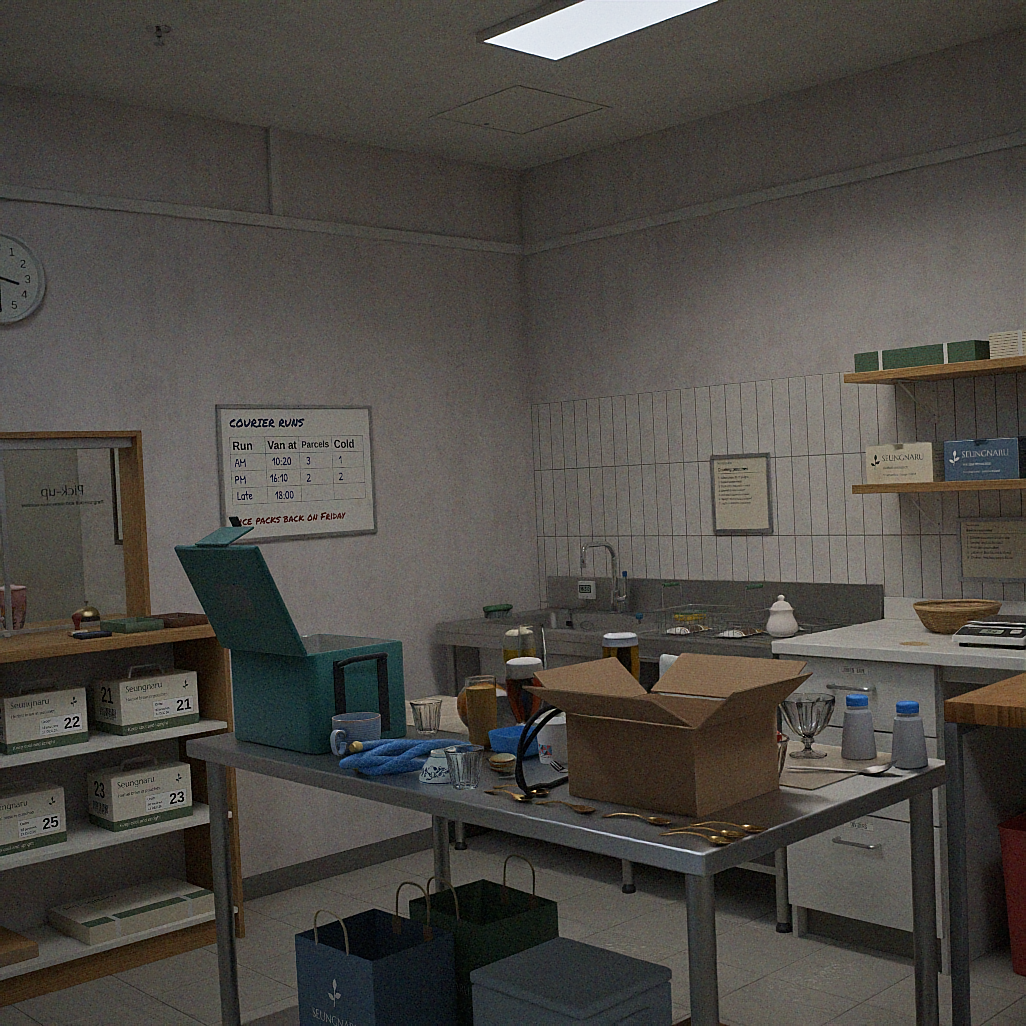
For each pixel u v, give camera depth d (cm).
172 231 432.2
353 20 356.6
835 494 439.8
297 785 462.1
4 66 377.9
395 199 496.4
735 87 436.1
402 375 497.4
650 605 498.5
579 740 214.7
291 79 405.4
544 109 451.7
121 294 419.4
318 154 472.5
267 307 456.9
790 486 452.7
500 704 265.3
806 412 446.6
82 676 408.4
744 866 400.7
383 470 490.5
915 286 414.5
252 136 453.7
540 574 544.0
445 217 513.2
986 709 211.5
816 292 441.1
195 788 423.8
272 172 456.5
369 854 482.1
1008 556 395.7
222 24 354.2
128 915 386.9
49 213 403.2
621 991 242.1
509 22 361.5
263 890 450.9
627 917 412.4
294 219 462.5
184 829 430.6
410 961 258.1
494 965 257.9
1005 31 388.3
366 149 487.3
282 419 459.5
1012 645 350.5
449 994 265.2
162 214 427.6
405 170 499.9
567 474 529.9
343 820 475.3
